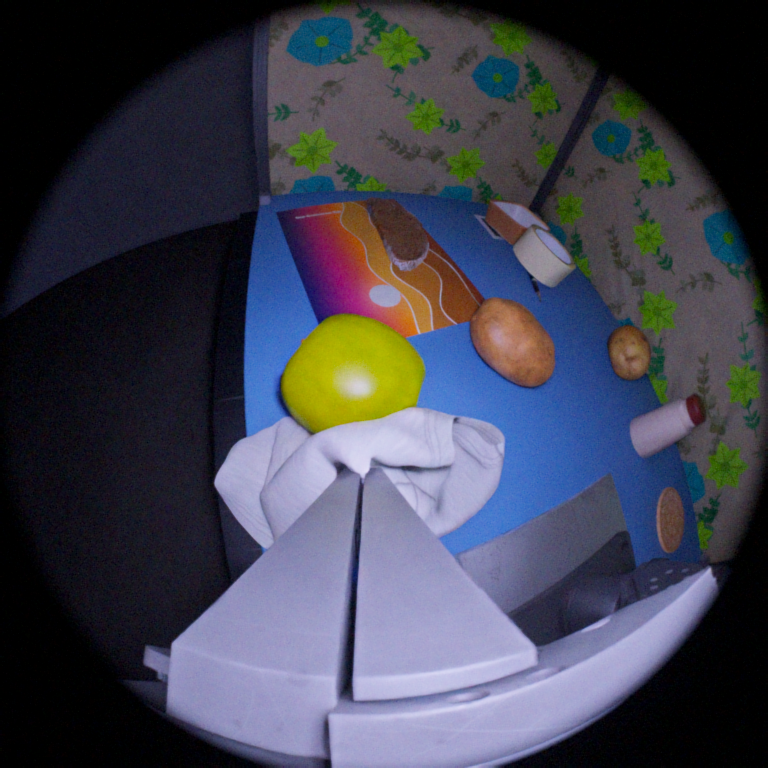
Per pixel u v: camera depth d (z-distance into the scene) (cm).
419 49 19.4
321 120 28.9
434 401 25.2
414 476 15.8
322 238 33.9
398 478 14.1
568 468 24.2
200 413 93.4
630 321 36.4
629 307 36.0
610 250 36.5
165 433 86.8
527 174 42.6
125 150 72.2
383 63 21.4
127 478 75.2
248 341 25.0
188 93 64.3
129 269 121.4
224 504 18.5
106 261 122.8
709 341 21.7
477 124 32.5
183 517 75.2
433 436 14.3
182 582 64.4
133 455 79.7
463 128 33.3
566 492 22.9
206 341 107.6
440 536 18.9
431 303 30.9
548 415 26.7
